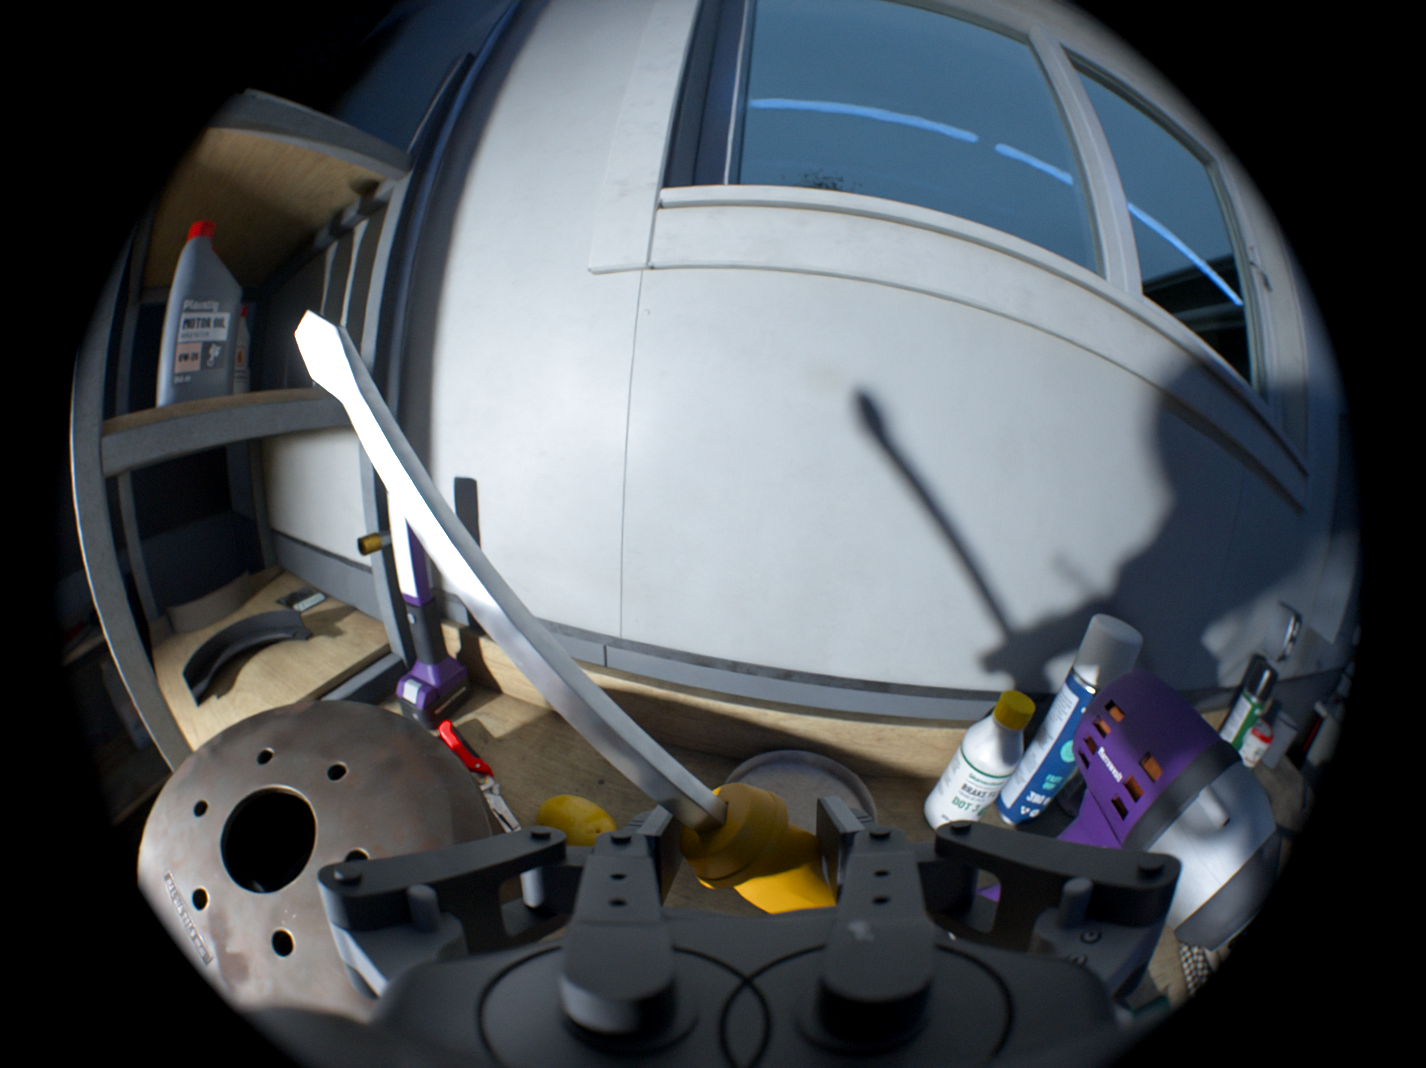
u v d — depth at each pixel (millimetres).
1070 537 279
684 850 91
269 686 292
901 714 369
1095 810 111
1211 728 63
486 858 53
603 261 288
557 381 343
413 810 142
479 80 221
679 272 293
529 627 90
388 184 265
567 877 64
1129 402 222
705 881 85
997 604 316
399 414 379
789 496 332
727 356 308
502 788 317
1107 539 267
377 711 207
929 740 352
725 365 311
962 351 263
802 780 361
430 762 180
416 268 333
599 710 90
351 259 344
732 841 84
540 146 263
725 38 214
